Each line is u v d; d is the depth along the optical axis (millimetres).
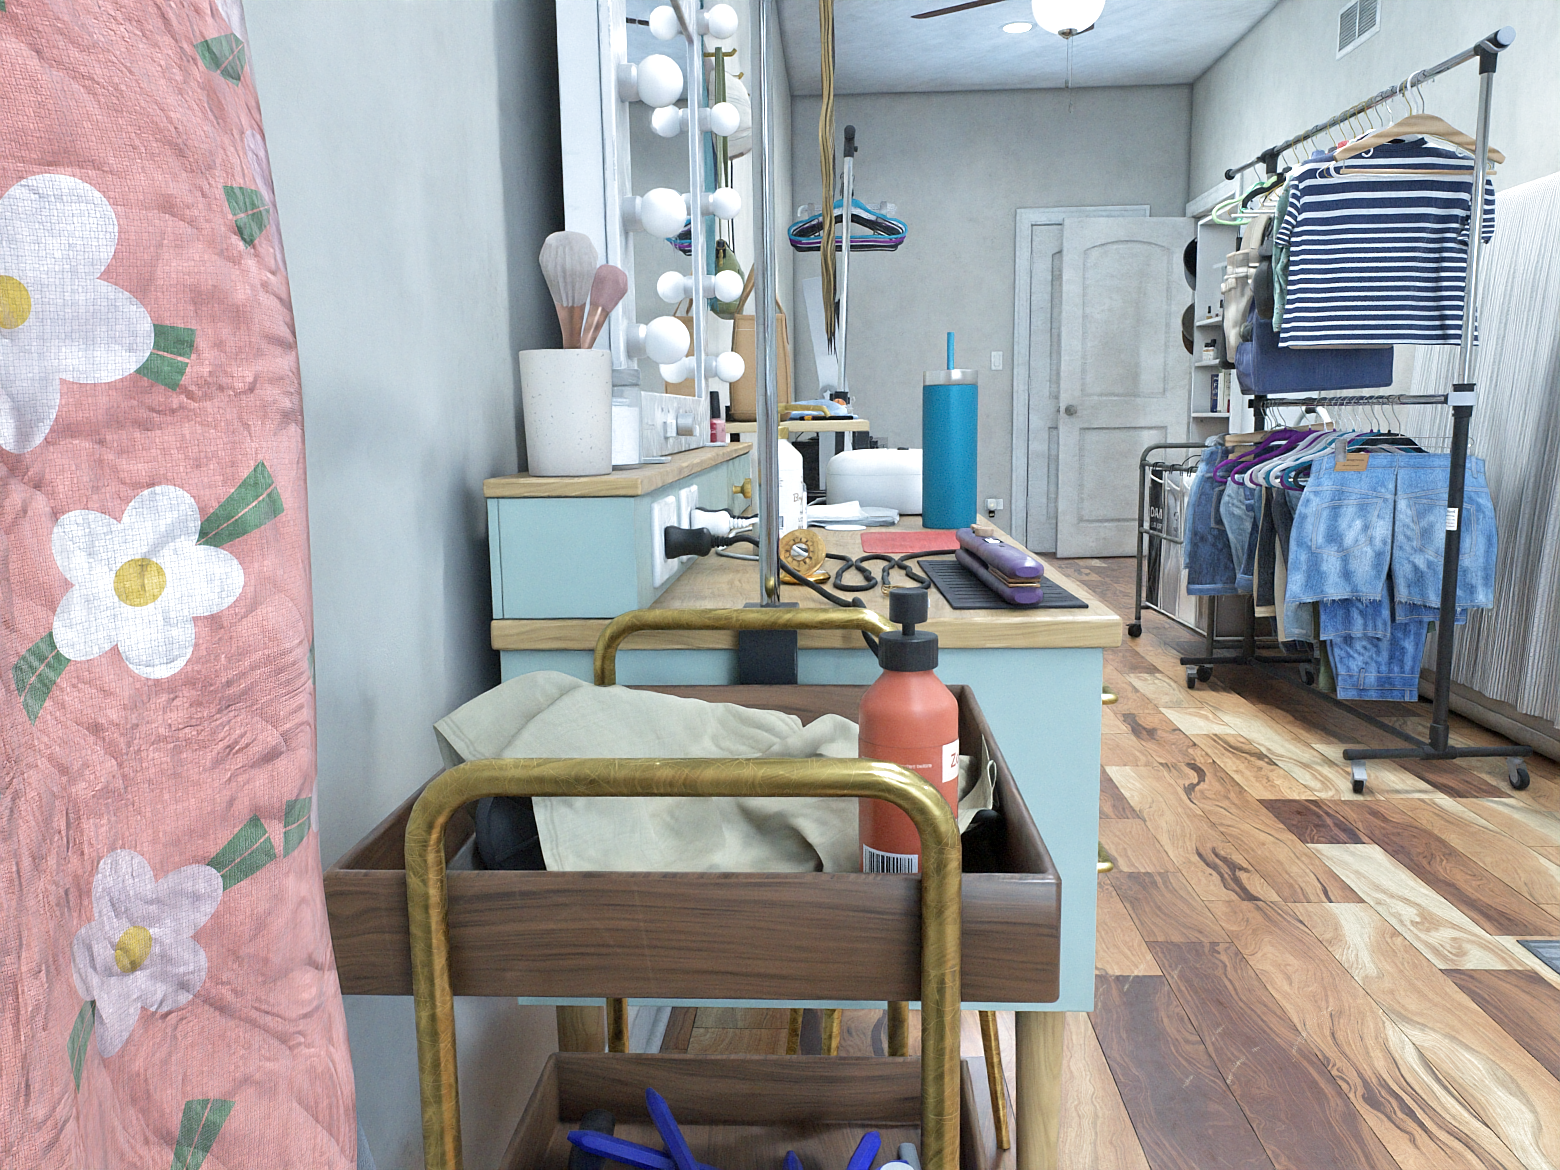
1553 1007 1834
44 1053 189
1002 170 7379
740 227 3609
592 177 1075
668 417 1378
